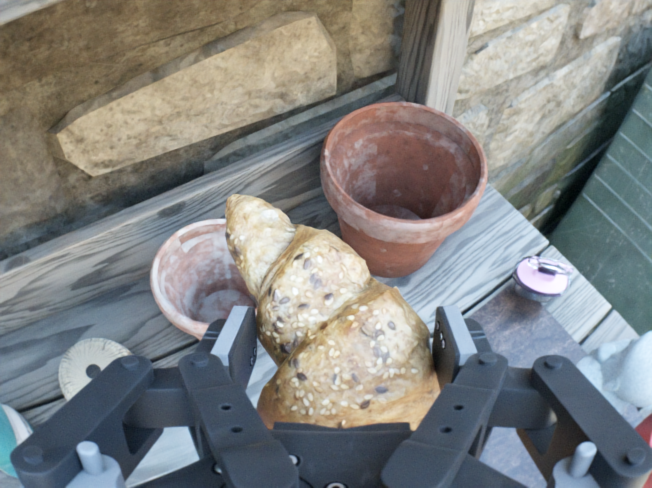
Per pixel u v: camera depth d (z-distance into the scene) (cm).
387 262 47.4
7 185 40.0
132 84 42.2
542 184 117.1
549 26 74.2
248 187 51.0
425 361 15.6
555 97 91.4
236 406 10.3
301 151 52.0
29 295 43.6
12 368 42.0
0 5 12.7
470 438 8.5
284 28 46.5
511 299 47.6
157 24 40.2
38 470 7.6
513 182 107.1
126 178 48.7
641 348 30.5
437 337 16.1
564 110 98.1
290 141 52.2
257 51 46.4
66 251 43.0
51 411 39.1
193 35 43.4
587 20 80.7
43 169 41.6
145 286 50.2
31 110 38.8
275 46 47.2
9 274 40.7
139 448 11.4
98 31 37.6
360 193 54.6
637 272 108.9
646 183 102.0
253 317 17.1
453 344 13.7
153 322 47.2
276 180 52.7
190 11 41.1
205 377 12.3
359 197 54.7
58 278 44.4
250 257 18.4
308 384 14.7
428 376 15.3
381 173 54.4
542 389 10.8
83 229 44.4
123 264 48.1
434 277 50.4
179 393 12.5
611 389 31.9
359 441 9.6
